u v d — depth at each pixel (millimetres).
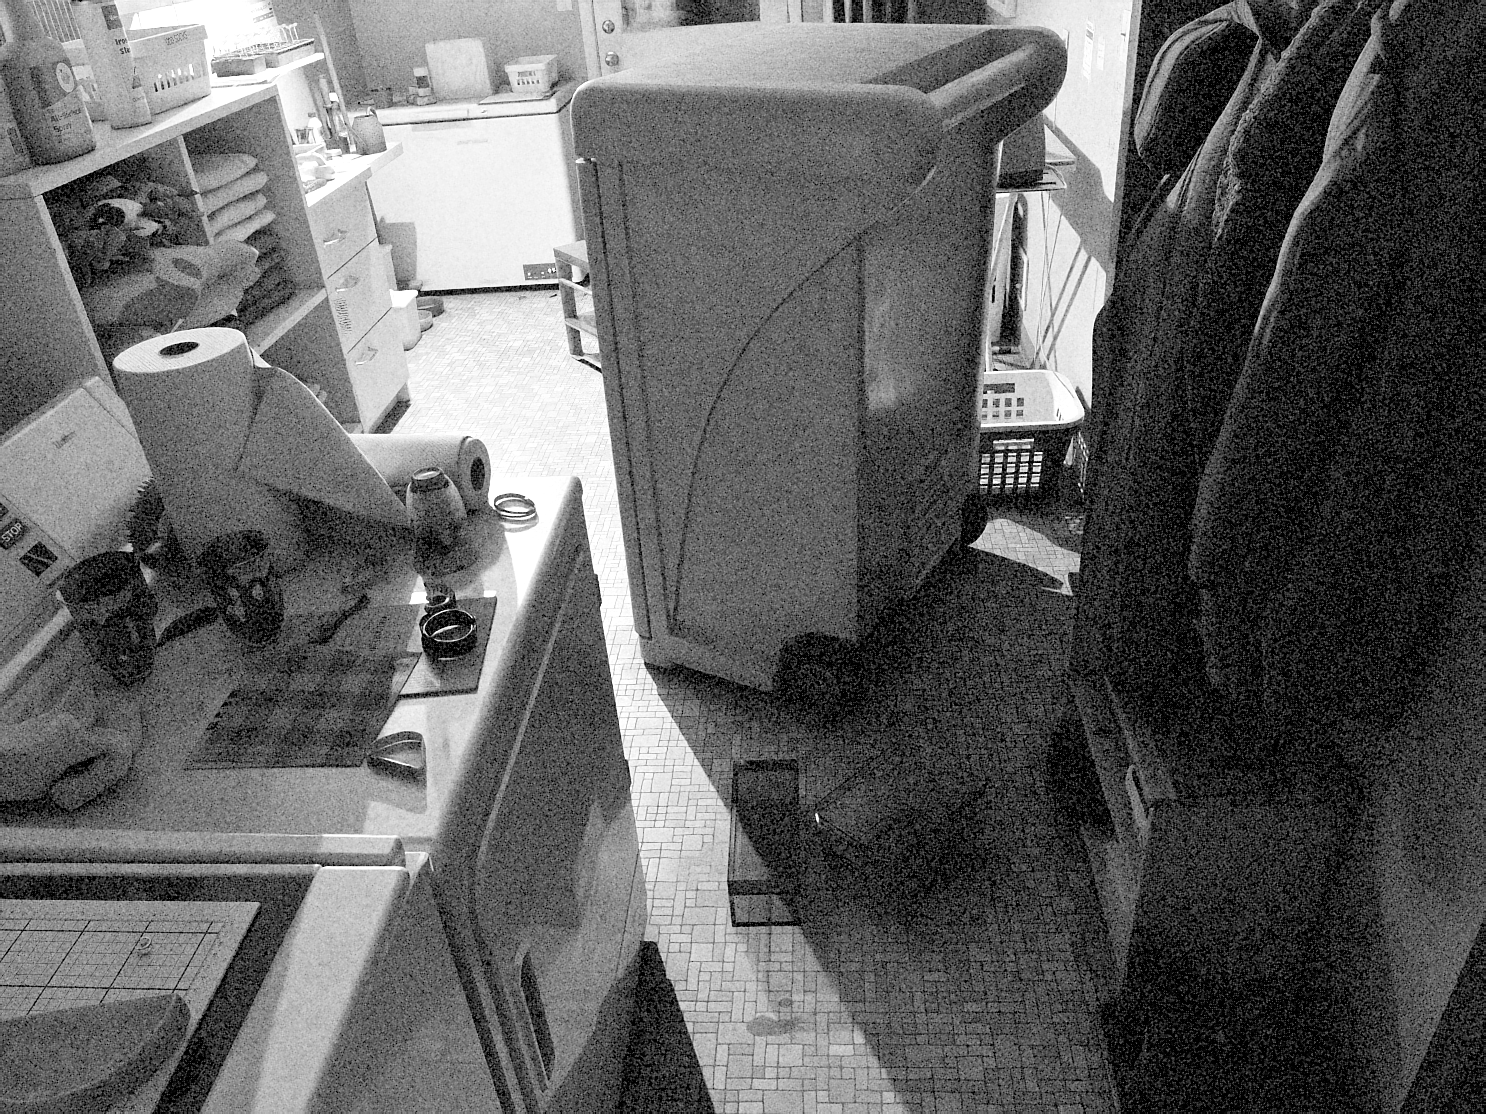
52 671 1196
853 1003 1822
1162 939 1721
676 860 2119
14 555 1244
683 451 2281
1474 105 1033
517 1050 1137
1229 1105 1540
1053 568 2888
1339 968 1625
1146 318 1510
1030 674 2522
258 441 1260
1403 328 1104
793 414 2120
